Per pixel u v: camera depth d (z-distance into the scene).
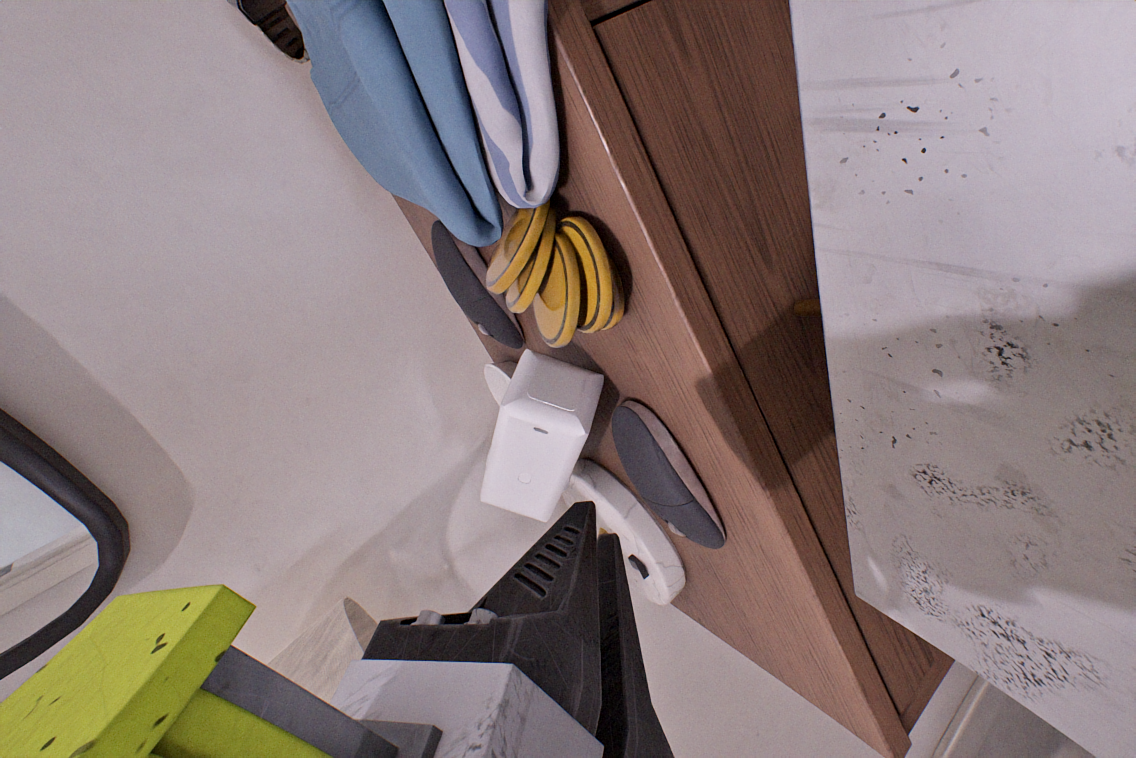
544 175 0.262
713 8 0.271
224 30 0.463
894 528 0.212
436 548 0.565
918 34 0.120
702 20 0.268
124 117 0.437
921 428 0.176
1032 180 0.119
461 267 0.414
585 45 0.237
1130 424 0.132
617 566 0.175
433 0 0.231
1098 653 0.177
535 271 0.281
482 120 0.249
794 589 0.339
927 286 0.149
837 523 0.334
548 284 0.293
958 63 0.117
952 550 0.195
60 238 0.424
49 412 0.426
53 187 0.422
